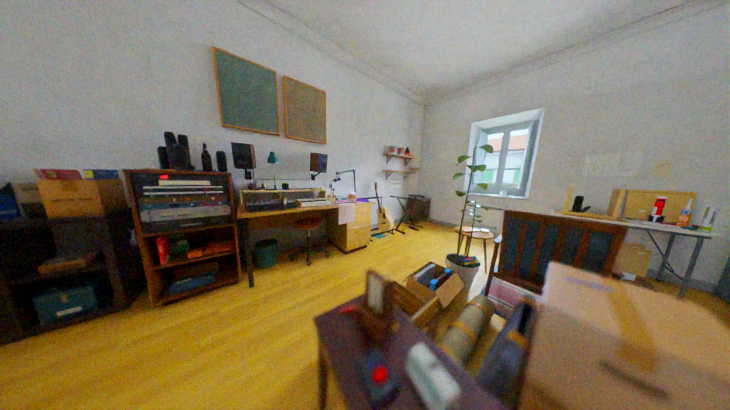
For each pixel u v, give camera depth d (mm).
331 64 2367
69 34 1148
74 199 1053
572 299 492
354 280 1681
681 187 1751
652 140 1852
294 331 1110
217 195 1307
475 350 1025
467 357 901
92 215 1103
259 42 1816
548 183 2499
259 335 1075
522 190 3050
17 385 791
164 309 1252
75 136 1215
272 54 1906
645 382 371
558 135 2384
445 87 3246
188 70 1518
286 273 1762
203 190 1313
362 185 3073
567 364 444
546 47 2213
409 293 1224
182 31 1463
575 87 2234
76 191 1054
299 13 1861
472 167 1491
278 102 1960
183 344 1003
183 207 1255
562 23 1876
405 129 3642
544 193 2540
